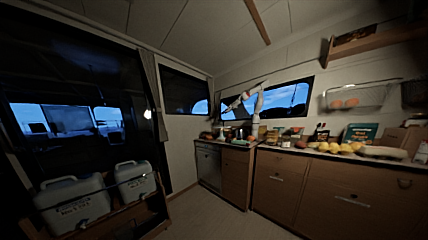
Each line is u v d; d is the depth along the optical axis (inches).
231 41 38.22
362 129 26.22
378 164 20.08
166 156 50.86
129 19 27.84
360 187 22.53
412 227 18.18
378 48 24.80
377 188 20.75
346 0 24.05
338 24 28.45
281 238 35.46
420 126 19.91
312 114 37.46
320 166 26.97
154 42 36.83
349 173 23.39
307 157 28.59
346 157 23.19
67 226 23.47
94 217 27.08
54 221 21.85
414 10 18.74
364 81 27.73
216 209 49.59
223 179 50.99
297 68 37.47
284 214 36.73
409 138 20.38
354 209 23.88
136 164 36.34
